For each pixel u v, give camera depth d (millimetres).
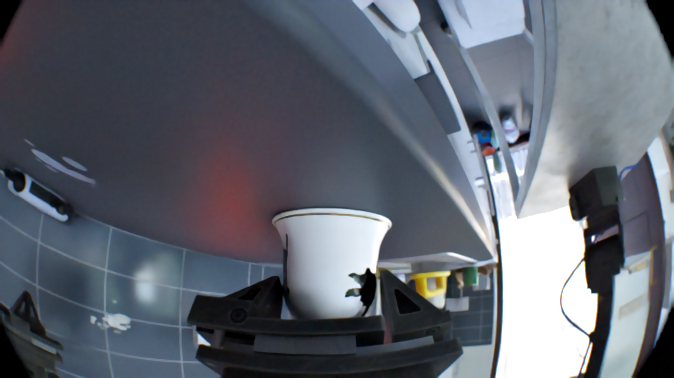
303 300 119
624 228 474
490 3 442
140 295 379
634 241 358
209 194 115
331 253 125
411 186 97
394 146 70
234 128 63
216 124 61
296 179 94
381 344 85
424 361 62
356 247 129
